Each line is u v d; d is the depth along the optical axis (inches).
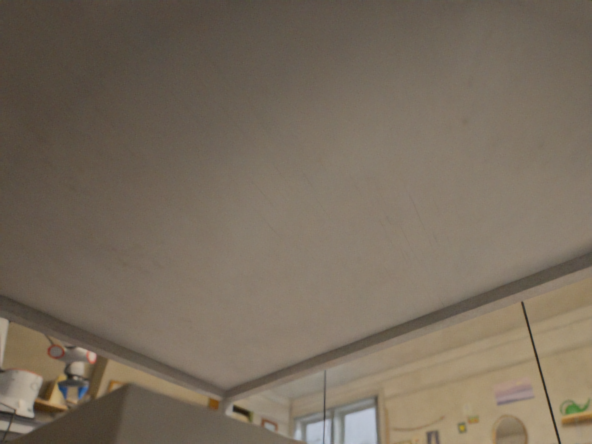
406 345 160.16
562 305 136.28
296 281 26.73
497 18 13.47
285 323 31.84
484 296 28.70
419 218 21.85
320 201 20.47
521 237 23.60
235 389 44.20
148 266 24.68
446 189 20.08
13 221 20.88
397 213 21.45
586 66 14.99
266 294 27.99
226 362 38.27
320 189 19.77
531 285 26.74
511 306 135.54
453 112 16.42
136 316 29.98
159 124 16.39
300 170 18.70
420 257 24.93
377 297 28.91
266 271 25.61
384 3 12.97
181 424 9.96
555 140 17.79
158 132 16.71
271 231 22.31
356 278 26.69
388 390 182.65
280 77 14.91
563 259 25.69
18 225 21.15
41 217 20.71
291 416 217.22
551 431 133.10
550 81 15.44
